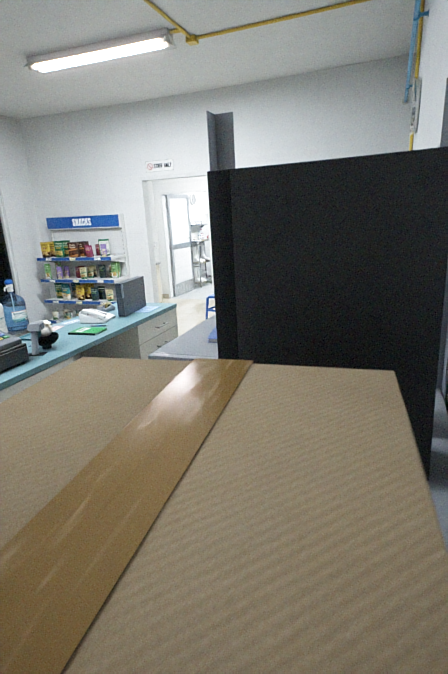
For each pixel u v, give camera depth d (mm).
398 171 422
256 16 2868
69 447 220
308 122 4188
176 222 8867
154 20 2847
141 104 4728
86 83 4056
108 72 3783
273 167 462
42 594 134
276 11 2816
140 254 5246
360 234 449
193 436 222
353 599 128
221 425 234
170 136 4710
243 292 513
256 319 516
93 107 4910
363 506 166
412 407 479
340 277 468
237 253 502
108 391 289
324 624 121
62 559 147
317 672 109
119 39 3089
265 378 296
